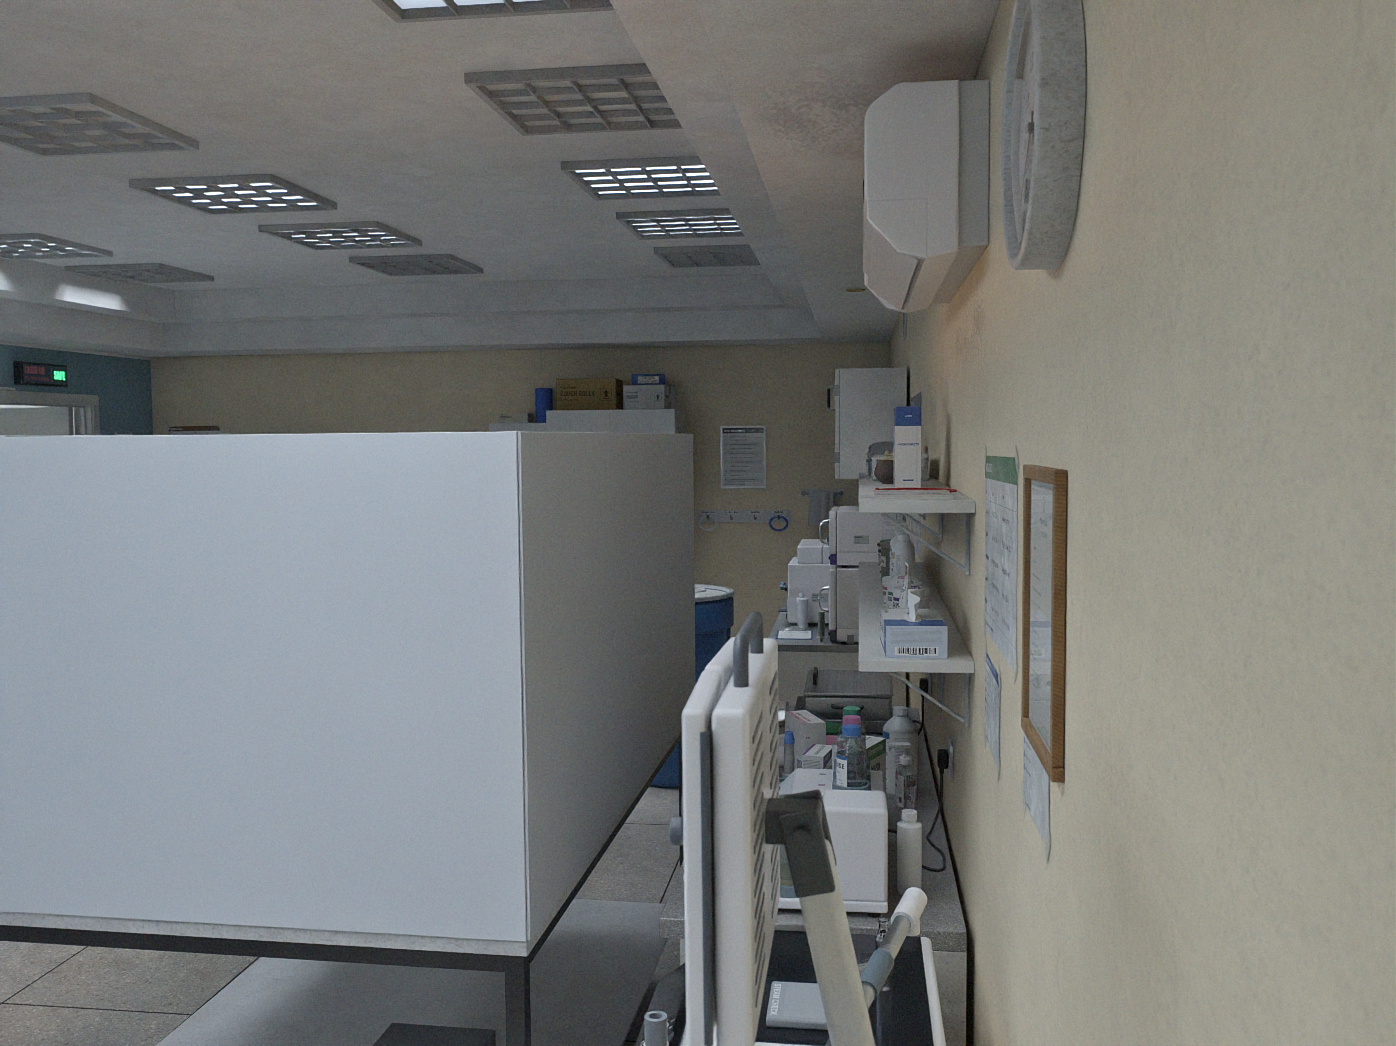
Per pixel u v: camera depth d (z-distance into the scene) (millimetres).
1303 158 582
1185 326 792
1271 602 627
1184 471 795
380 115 3908
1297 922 590
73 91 3610
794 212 3526
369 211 5540
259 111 3847
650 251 6805
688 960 832
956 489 2658
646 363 8672
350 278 7814
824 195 3281
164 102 3736
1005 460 1758
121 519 2193
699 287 7845
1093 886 1104
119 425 8809
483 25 3069
